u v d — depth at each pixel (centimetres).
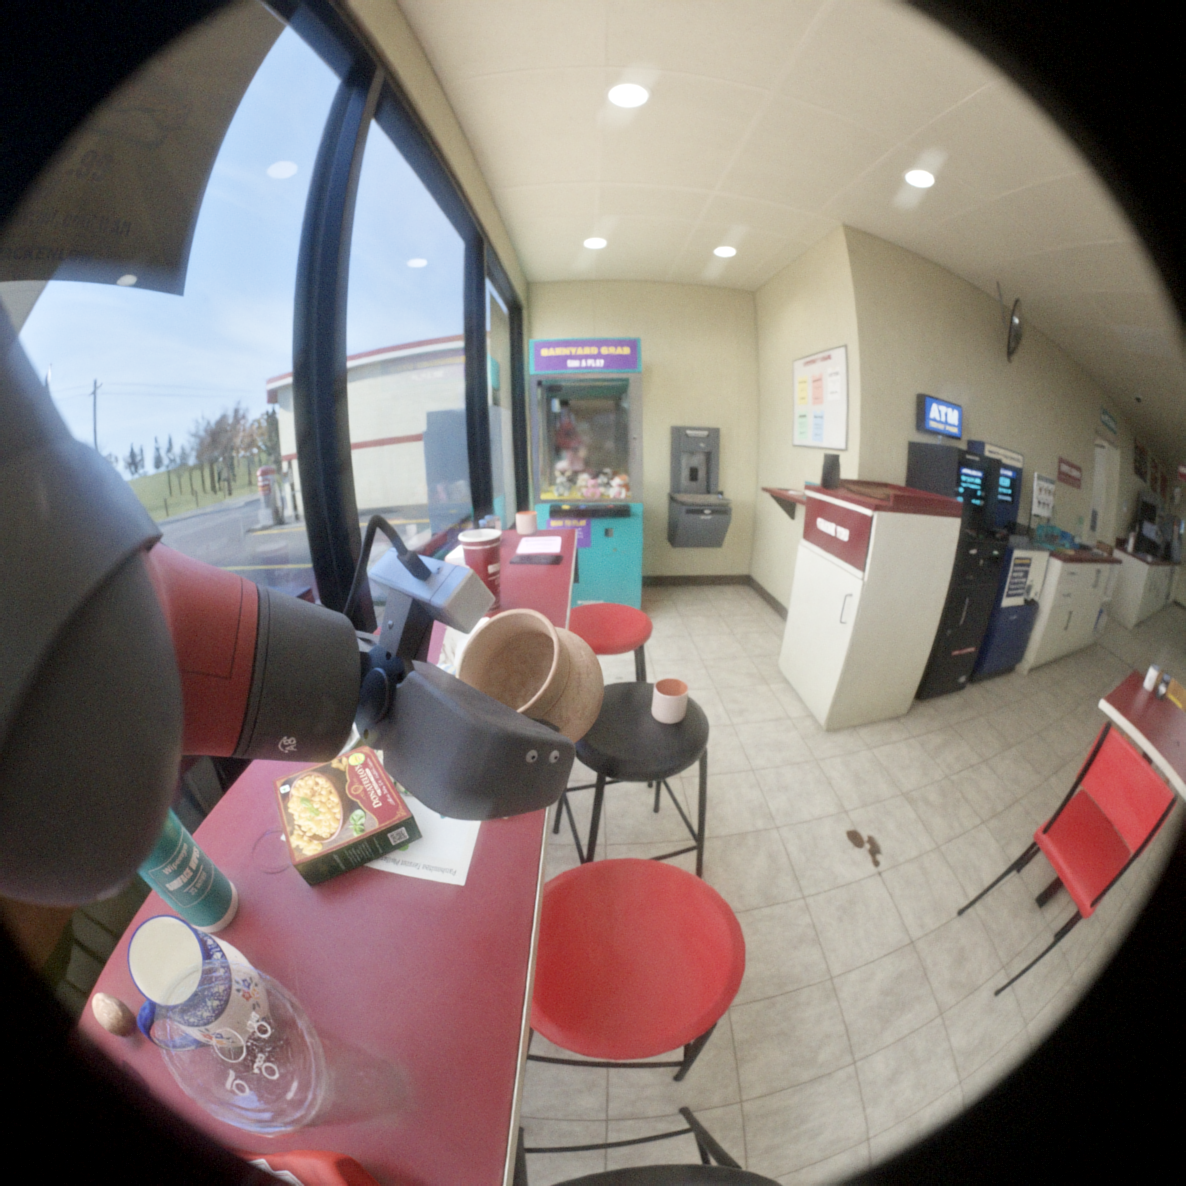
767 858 105.3
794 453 253.6
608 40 44.5
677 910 44.5
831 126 62.8
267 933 18.9
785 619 278.4
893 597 139.1
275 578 415.5
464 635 74.4
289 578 413.6
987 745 118.4
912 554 132.5
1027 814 71.4
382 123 57.8
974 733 129.6
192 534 841.6
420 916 24.8
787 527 273.9
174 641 8.8
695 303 279.4
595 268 254.8
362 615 77.8
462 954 21.8
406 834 31.7
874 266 140.1
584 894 48.7
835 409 192.5
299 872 24.3
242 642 12.0
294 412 64.5
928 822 96.0
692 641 259.6
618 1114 31.5
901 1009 35.6
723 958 35.6
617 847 118.9
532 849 32.7
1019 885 47.0
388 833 30.3
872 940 63.1
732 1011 56.9
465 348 171.8
